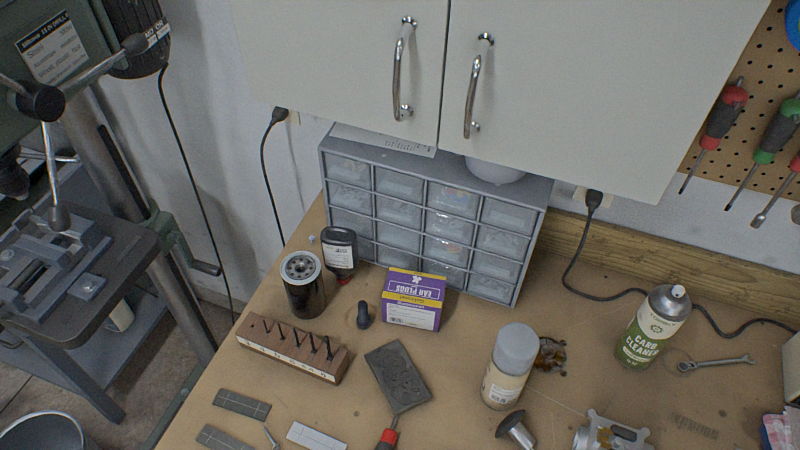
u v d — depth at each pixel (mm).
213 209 1629
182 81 1261
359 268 1168
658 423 964
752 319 1088
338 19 689
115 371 1774
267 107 1220
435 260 1086
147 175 1625
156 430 1805
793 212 871
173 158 1508
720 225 1005
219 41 1128
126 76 1036
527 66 641
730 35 537
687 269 1086
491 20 616
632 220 1073
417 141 791
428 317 1038
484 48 624
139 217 1174
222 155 1414
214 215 1652
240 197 1527
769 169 866
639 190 711
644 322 929
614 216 1082
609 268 1165
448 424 962
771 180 879
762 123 817
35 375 1771
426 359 1038
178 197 1653
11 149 846
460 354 1045
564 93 649
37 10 746
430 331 1075
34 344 1416
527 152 732
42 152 1626
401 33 644
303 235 1224
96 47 892
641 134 651
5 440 1588
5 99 777
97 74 909
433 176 922
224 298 2079
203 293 2118
